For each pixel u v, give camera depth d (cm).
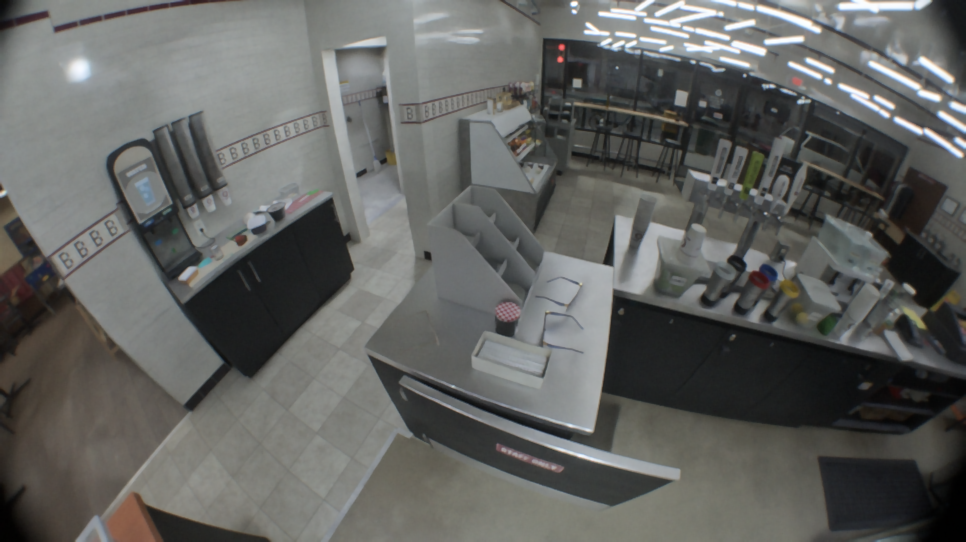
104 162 83.0
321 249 218.0
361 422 156.1
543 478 93.4
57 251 56.7
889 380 63.2
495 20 268.5
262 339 175.6
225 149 162.5
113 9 52.5
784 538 63.9
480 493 124.0
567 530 104.3
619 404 160.1
